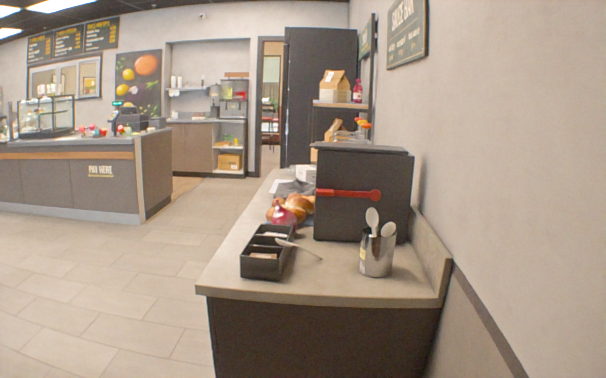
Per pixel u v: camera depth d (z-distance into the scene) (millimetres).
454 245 768
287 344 861
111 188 3583
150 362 1734
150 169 3865
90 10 4675
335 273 906
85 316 2034
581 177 332
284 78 3425
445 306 783
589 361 270
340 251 1035
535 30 410
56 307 2062
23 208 3758
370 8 2442
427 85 1025
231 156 5780
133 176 3530
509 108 519
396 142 1507
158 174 4088
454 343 693
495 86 568
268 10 5238
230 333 863
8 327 1718
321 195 1025
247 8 5244
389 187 1042
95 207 3656
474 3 623
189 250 3176
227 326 858
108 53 5526
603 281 276
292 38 3315
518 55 473
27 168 3600
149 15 5326
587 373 268
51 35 5431
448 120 839
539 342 382
